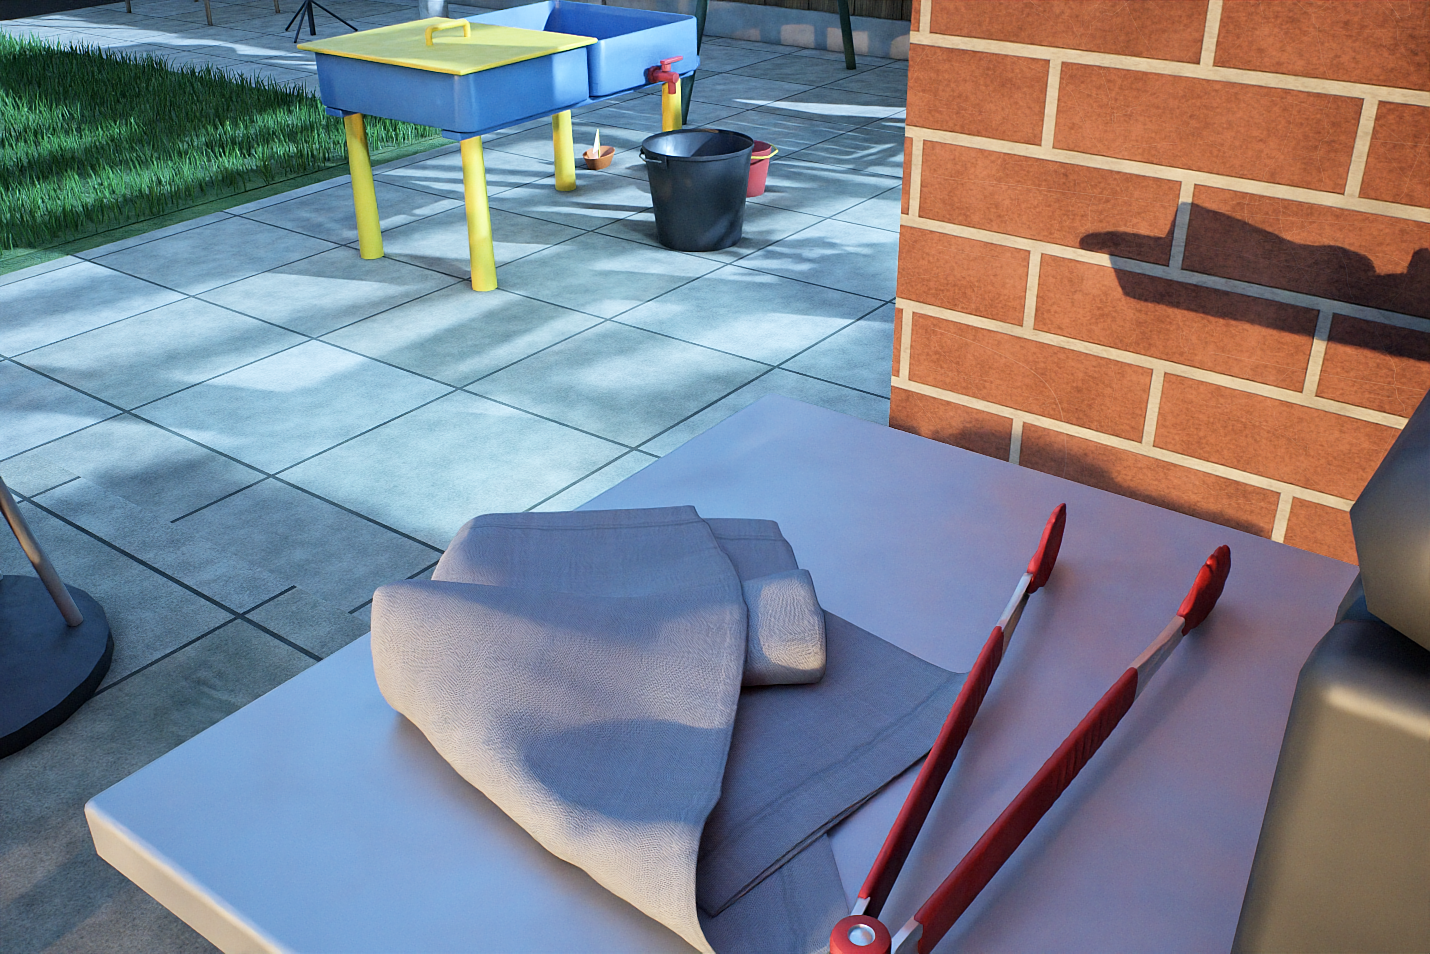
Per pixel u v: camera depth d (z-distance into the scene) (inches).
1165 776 17.50
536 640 18.19
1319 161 36.28
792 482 24.69
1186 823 16.72
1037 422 44.82
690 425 98.49
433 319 117.71
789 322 116.05
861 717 18.50
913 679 19.25
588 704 17.63
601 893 15.82
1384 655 4.59
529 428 98.37
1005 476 24.79
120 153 168.22
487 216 121.10
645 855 15.15
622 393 103.56
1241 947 5.26
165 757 18.07
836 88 196.90
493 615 18.42
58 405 102.96
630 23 140.97
